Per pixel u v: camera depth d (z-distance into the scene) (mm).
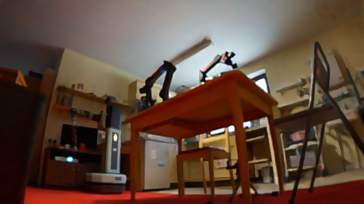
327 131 2543
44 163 2222
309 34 2979
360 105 2144
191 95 1288
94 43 3085
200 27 2901
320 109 835
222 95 1129
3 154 511
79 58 3267
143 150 3029
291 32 2963
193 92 1247
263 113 1534
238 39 3174
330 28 2790
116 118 2542
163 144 3322
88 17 2537
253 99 1259
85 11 2427
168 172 3201
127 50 3342
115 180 2132
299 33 2973
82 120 3001
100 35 2920
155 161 3083
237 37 3126
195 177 3414
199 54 3561
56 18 2456
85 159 2813
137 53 3444
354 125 2267
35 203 897
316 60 857
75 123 2233
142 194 2221
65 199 1264
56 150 2330
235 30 2967
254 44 3296
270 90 3429
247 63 3871
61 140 2514
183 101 1353
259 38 3140
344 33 2608
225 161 3013
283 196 1119
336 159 2340
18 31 2542
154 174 2984
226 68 4040
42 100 685
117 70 3836
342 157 2258
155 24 2801
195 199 1539
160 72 1706
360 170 1723
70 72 3069
